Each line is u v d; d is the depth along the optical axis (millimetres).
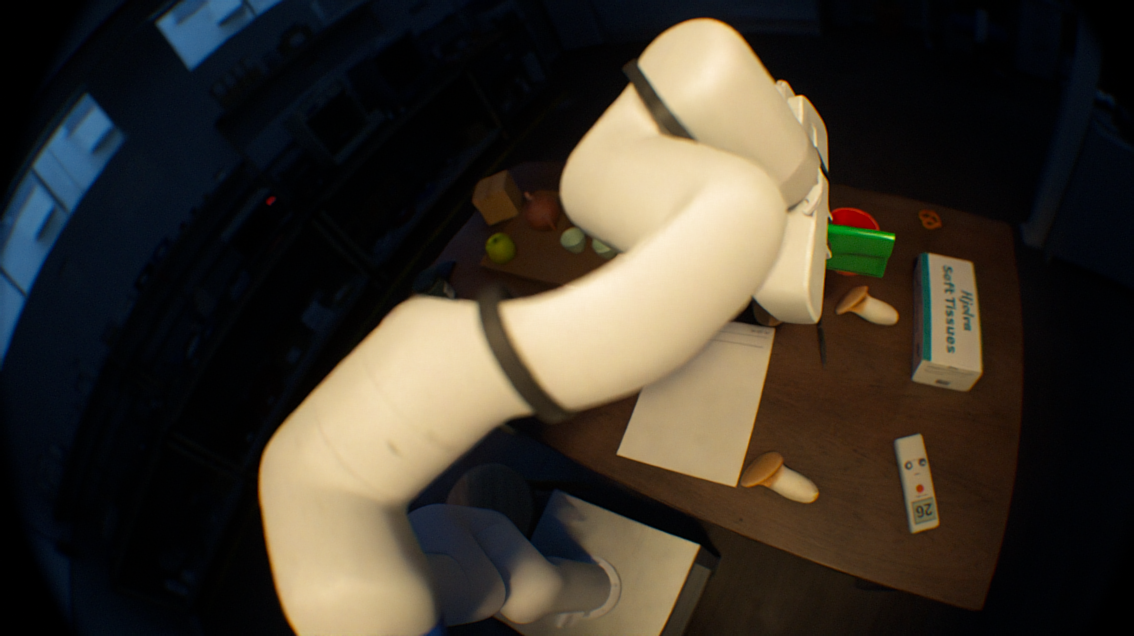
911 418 534
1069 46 1258
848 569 461
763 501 572
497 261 1089
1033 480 778
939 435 497
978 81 1707
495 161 3154
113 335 1504
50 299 1147
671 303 163
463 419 194
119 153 1398
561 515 807
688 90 188
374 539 164
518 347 169
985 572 349
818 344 673
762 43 2902
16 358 903
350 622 138
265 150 2317
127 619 1070
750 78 186
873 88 2096
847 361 634
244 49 1888
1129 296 743
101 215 1403
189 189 1927
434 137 3475
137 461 1516
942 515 433
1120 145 476
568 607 539
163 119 1598
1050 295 1016
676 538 701
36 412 1056
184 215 1946
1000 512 382
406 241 2976
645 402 744
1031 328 1016
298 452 179
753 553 1117
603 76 3441
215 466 1892
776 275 288
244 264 2257
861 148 1849
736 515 576
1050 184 915
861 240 338
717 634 1011
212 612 1678
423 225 3008
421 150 3412
